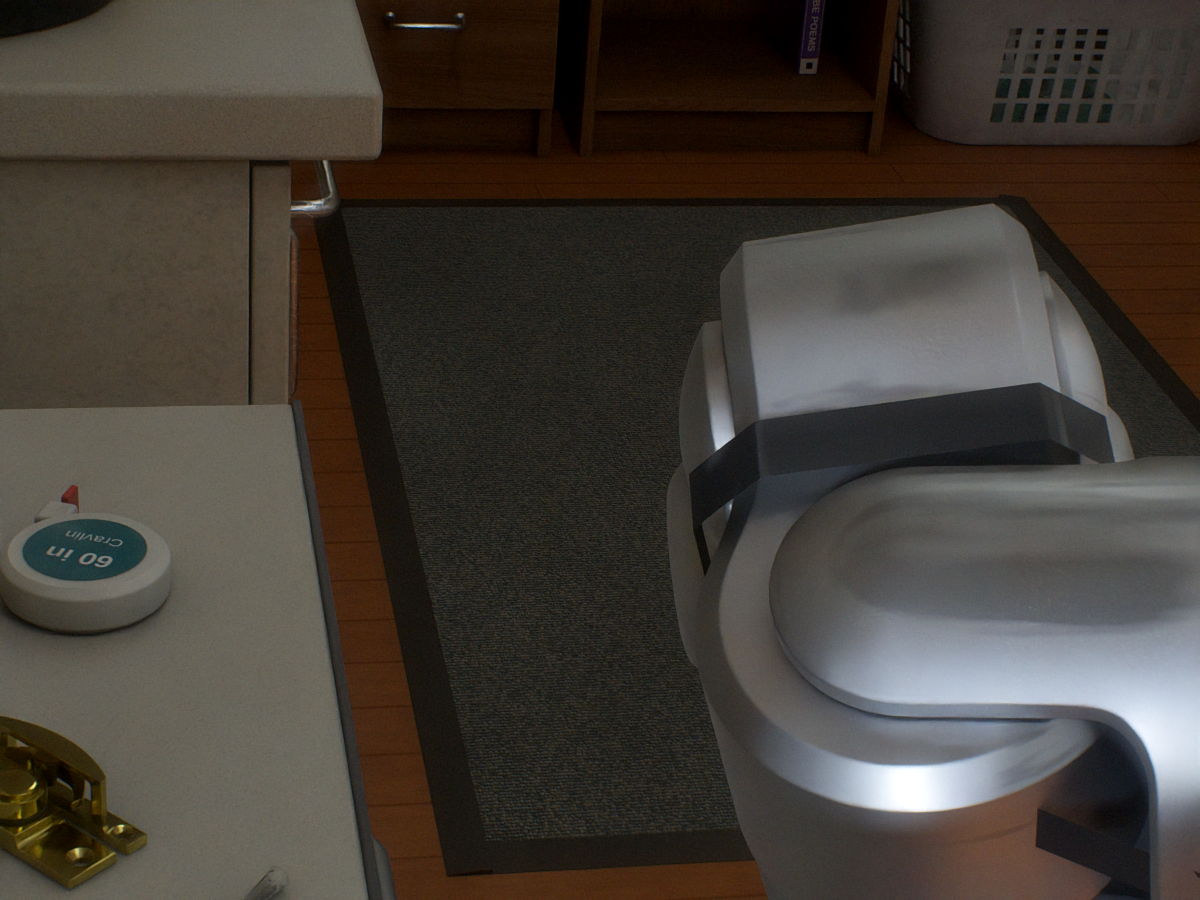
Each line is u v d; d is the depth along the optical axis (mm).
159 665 822
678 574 432
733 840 2123
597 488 2668
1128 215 3505
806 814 301
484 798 2152
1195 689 285
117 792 758
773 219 3388
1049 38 3624
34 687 805
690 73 3649
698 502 325
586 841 2106
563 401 2848
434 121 3522
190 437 966
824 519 309
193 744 783
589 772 2197
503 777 2182
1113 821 311
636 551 2553
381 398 2821
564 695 2305
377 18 3383
